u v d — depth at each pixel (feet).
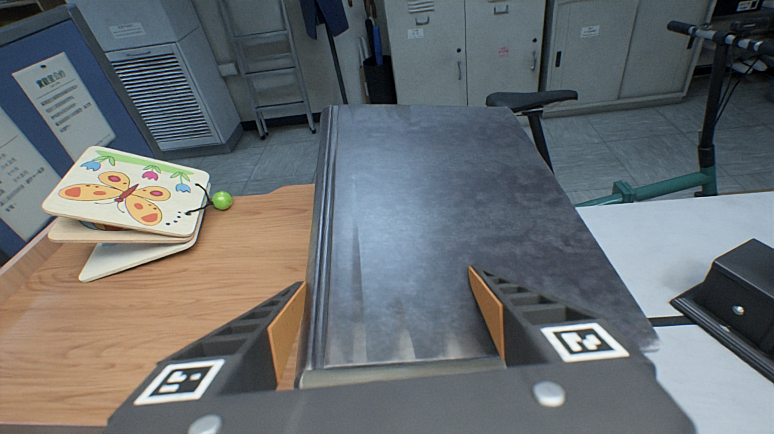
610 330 0.371
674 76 8.372
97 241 1.122
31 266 1.259
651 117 8.444
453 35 7.651
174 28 7.932
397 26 7.555
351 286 0.633
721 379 1.874
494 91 8.345
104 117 4.533
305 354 0.547
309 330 0.572
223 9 8.575
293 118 10.349
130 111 4.935
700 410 1.785
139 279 1.179
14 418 0.882
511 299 0.482
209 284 1.124
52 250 1.327
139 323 1.047
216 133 9.292
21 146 3.571
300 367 0.541
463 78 8.175
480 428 0.235
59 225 1.134
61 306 1.134
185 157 9.796
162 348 0.976
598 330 0.371
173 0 7.991
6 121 3.468
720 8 7.954
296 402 0.272
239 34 9.063
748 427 1.710
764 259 1.903
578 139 8.160
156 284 1.153
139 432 0.258
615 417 0.234
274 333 0.475
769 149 7.101
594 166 7.389
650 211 2.788
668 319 2.143
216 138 9.374
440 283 0.647
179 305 1.078
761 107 8.186
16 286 1.214
